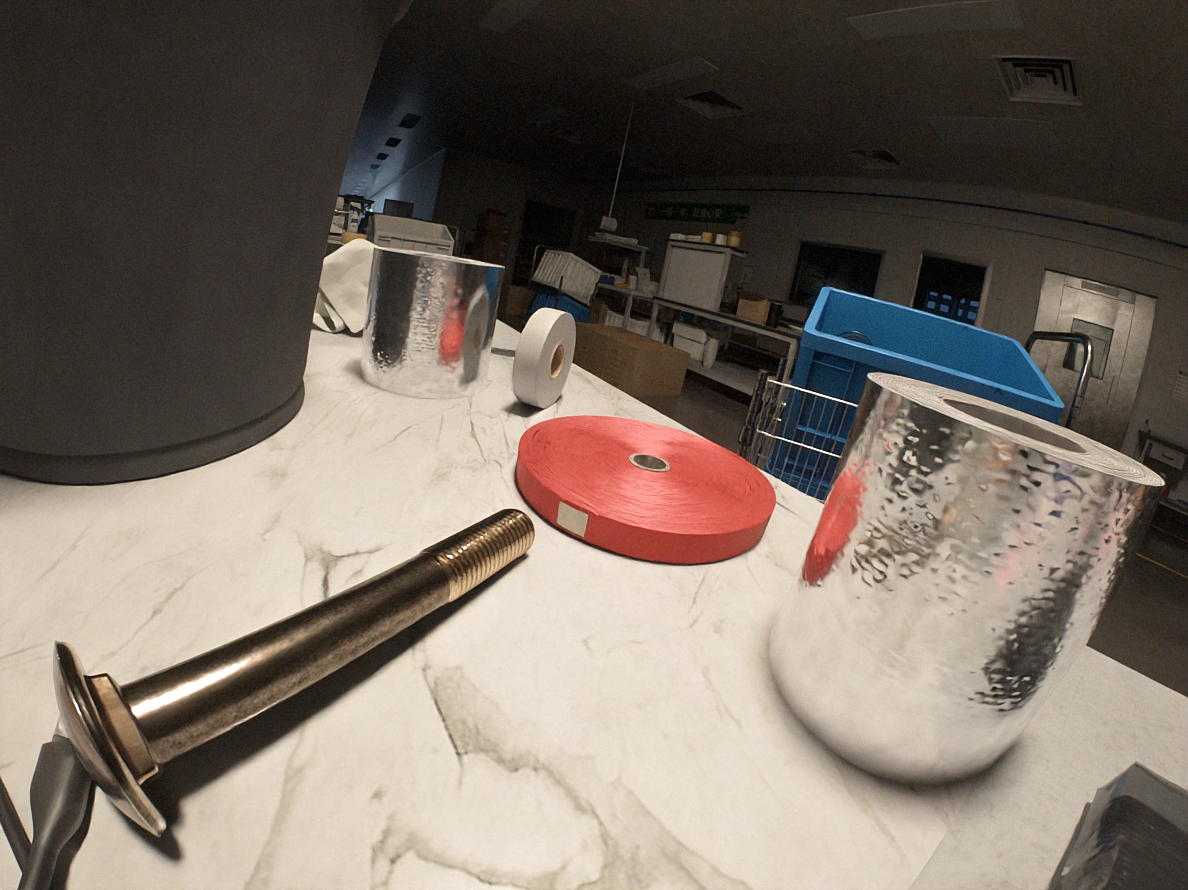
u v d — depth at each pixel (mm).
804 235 6894
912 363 831
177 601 91
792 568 197
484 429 292
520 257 13967
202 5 94
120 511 109
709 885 58
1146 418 2880
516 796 76
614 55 4154
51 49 55
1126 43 1228
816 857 63
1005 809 63
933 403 108
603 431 287
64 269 88
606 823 73
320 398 272
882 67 3004
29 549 66
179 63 98
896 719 85
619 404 414
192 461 153
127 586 84
